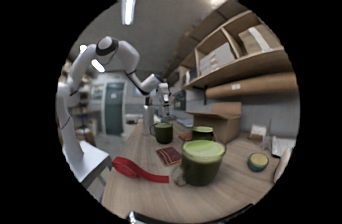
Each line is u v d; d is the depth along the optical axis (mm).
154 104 2482
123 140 1618
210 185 82
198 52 557
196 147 131
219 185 75
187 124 660
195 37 692
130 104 2128
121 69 1846
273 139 105
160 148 251
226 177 91
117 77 1852
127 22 319
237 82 346
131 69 315
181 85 887
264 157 62
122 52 216
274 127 147
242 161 122
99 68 1166
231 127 283
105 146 1079
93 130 1187
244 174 71
